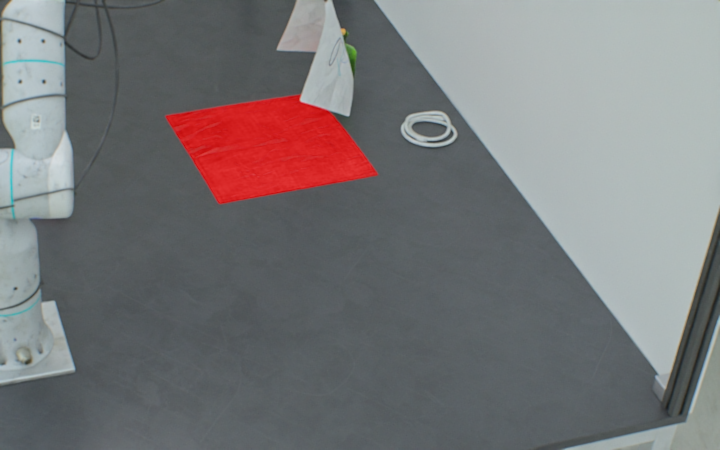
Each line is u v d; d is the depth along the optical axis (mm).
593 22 2777
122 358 2639
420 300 2855
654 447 2700
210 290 2821
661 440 2694
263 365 2658
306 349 2705
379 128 3360
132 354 2650
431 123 3399
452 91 3474
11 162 2366
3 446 2434
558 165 3005
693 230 2550
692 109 2495
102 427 2491
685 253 2586
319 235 3000
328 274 2896
